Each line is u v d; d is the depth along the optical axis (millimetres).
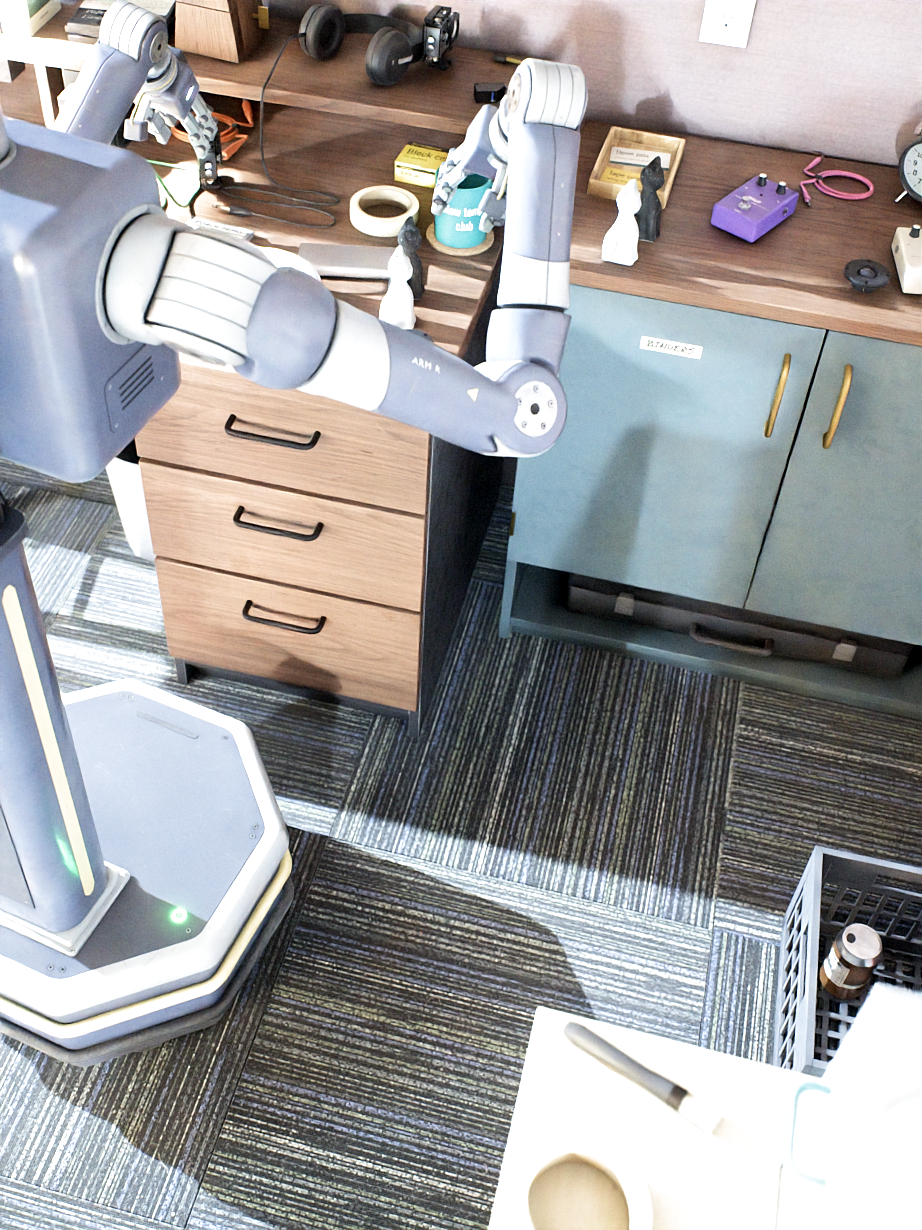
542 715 2330
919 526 2013
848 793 2245
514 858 2131
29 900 1659
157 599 2476
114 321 1189
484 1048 1915
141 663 2371
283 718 2301
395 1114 1845
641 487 2093
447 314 1863
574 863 2130
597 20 2041
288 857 1913
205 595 2125
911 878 1898
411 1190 1777
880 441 1924
